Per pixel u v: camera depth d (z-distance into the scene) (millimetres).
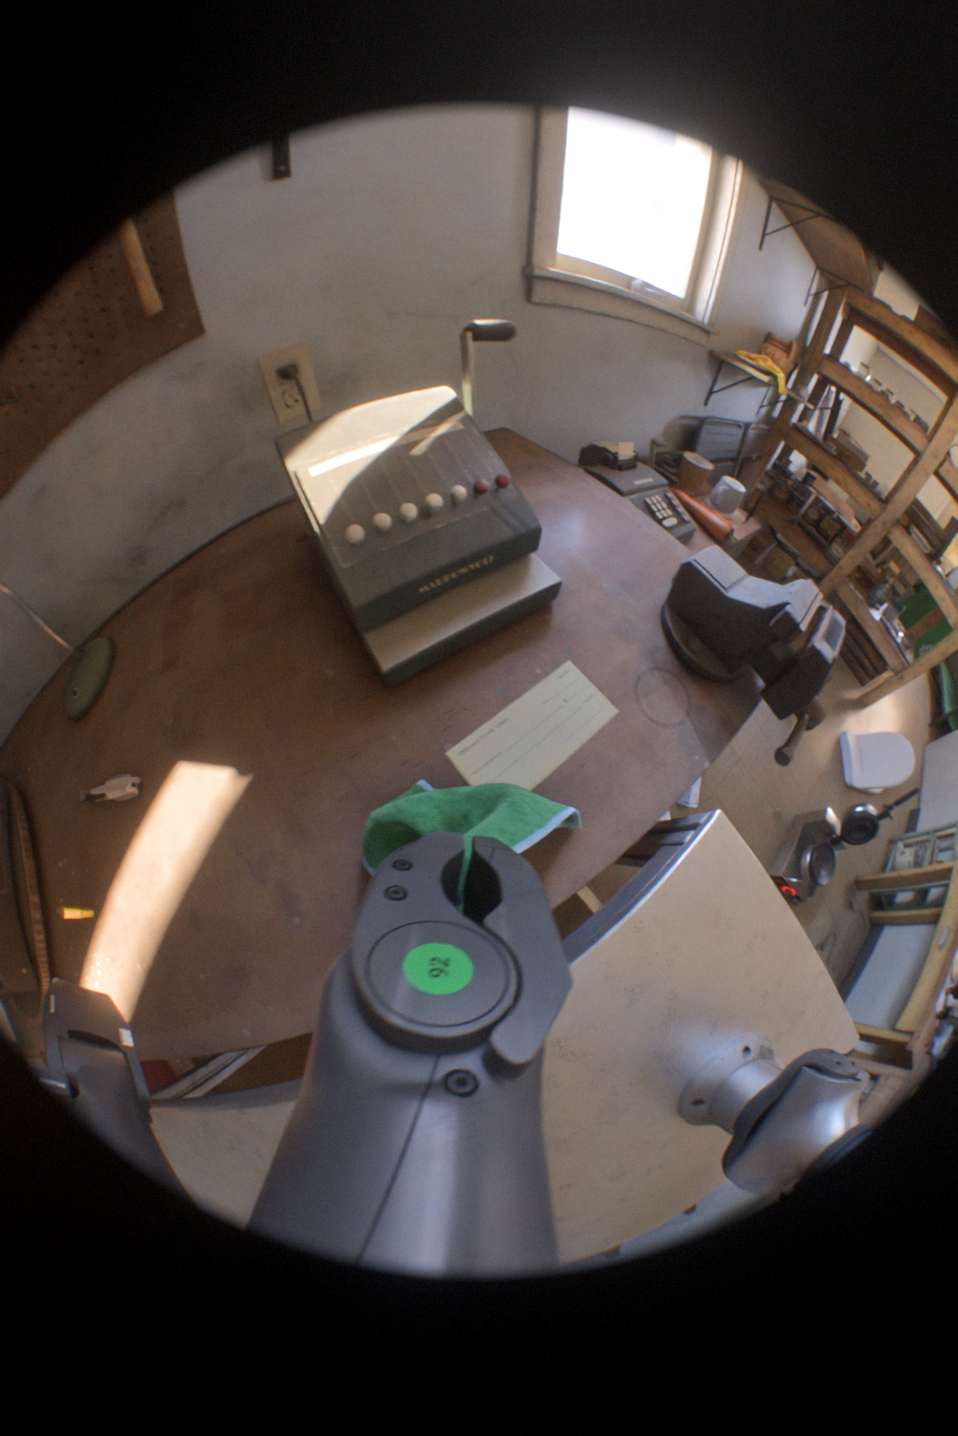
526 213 157
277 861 230
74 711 258
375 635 284
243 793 253
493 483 278
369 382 373
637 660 322
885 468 1359
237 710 289
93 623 337
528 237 206
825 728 1194
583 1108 114
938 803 679
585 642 330
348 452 239
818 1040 94
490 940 80
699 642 310
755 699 305
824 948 704
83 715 270
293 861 231
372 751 276
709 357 560
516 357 440
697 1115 83
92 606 319
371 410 245
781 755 227
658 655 326
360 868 233
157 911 188
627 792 264
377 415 247
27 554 160
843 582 1151
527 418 584
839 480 877
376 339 313
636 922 189
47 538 182
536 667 315
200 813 240
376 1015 50
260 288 154
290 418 351
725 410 822
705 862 205
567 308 363
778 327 437
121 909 177
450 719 291
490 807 232
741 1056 107
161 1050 104
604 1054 140
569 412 614
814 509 1226
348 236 138
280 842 237
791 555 1471
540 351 443
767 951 163
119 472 226
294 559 384
